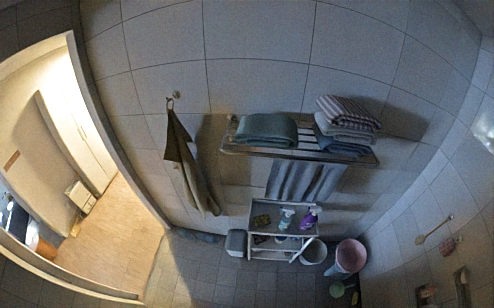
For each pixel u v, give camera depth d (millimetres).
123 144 932
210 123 770
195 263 1466
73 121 1302
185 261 1469
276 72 577
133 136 874
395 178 877
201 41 511
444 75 369
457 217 417
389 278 857
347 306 1072
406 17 291
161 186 1208
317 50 494
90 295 482
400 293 661
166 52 539
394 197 1020
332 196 1058
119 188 2094
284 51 517
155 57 552
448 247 399
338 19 396
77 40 387
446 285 308
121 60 547
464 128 409
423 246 638
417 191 826
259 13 428
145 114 760
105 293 696
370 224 1341
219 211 1290
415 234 752
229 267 1464
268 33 477
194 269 1417
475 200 304
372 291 992
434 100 474
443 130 557
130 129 837
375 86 535
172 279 1303
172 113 647
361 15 360
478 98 262
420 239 669
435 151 666
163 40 502
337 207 1150
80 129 1444
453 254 361
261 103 676
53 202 1157
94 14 347
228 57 553
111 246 1424
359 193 1015
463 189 409
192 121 770
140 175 1150
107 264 1244
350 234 1509
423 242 639
